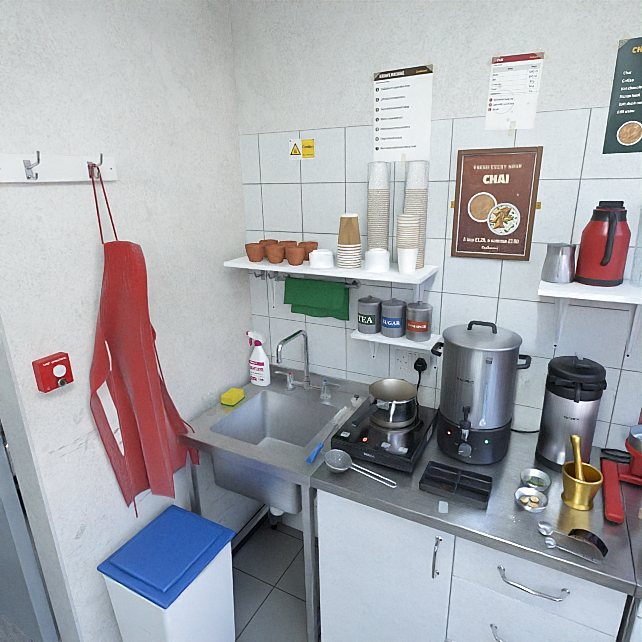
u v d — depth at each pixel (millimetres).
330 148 1719
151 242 1563
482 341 1374
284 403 2004
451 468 1437
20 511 1406
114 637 1643
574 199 1391
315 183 1791
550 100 1349
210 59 1698
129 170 1448
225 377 2024
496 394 1396
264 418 2072
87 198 1334
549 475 1420
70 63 1240
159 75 1504
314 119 1718
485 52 1393
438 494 1338
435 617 1408
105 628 1601
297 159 1796
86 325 1384
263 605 1993
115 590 1473
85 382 1406
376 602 1511
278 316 2069
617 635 1237
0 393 1264
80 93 1275
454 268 1626
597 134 1318
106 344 1455
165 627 1389
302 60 1675
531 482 1375
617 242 1253
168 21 1508
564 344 1523
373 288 1801
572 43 1286
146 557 1491
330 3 1570
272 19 1685
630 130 1279
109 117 1363
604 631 1153
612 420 1519
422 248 1589
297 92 1719
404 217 1462
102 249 1399
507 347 1351
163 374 1691
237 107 1861
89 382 1418
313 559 1587
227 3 1739
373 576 1484
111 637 1630
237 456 1575
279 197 1887
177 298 1704
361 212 1733
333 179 1750
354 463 1501
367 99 1603
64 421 1360
